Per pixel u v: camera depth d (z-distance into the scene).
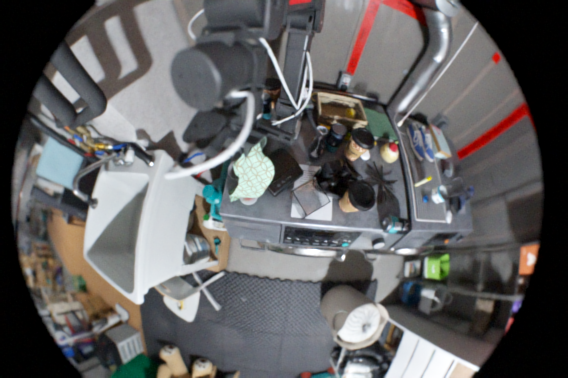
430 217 0.427
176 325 1.050
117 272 0.362
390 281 1.200
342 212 0.443
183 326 1.055
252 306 1.163
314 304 1.162
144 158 0.378
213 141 0.146
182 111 0.584
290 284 1.225
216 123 0.142
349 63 0.498
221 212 0.447
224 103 0.167
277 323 1.110
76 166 0.418
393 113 0.579
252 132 0.214
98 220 0.420
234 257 1.320
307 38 0.210
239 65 0.096
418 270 1.074
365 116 0.475
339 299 0.951
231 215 0.445
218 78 0.084
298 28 0.196
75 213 0.787
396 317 0.827
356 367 0.608
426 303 0.691
